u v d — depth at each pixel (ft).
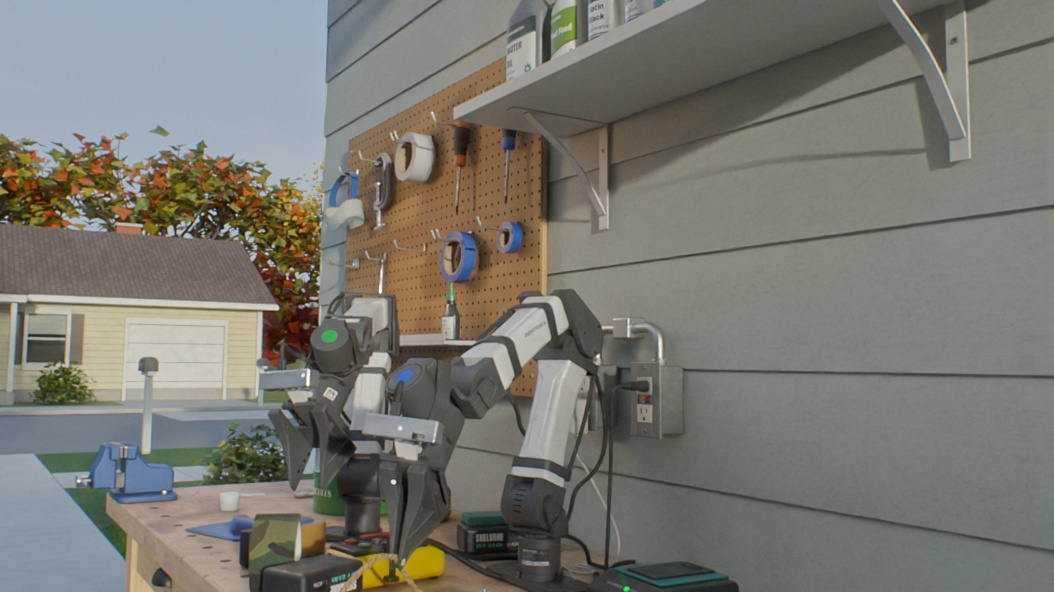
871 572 3.620
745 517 4.207
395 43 7.959
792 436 3.991
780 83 4.152
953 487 3.338
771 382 4.120
